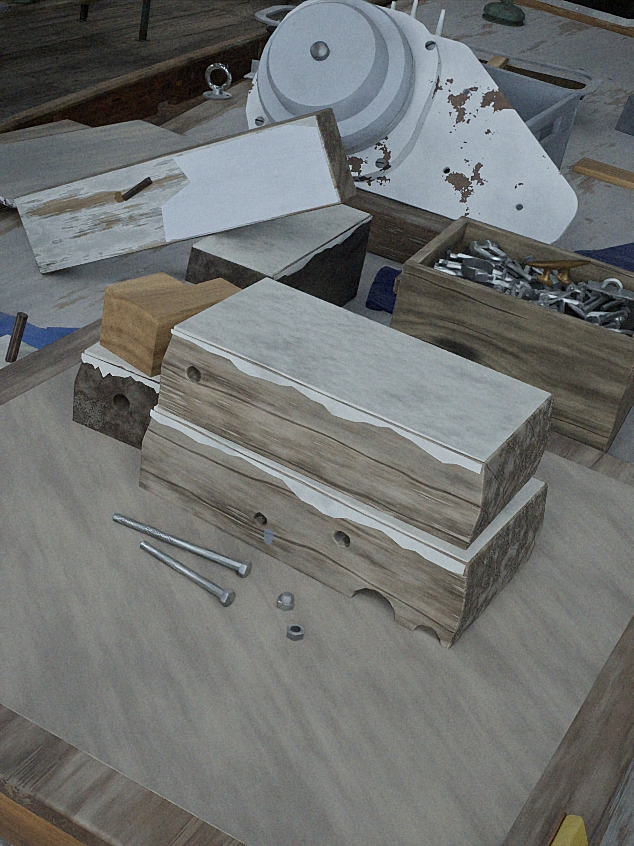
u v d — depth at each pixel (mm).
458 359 1092
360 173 2028
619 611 1099
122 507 1100
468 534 981
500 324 1555
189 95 4245
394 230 1992
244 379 1033
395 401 1009
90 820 808
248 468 1055
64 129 2363
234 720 905
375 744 910
